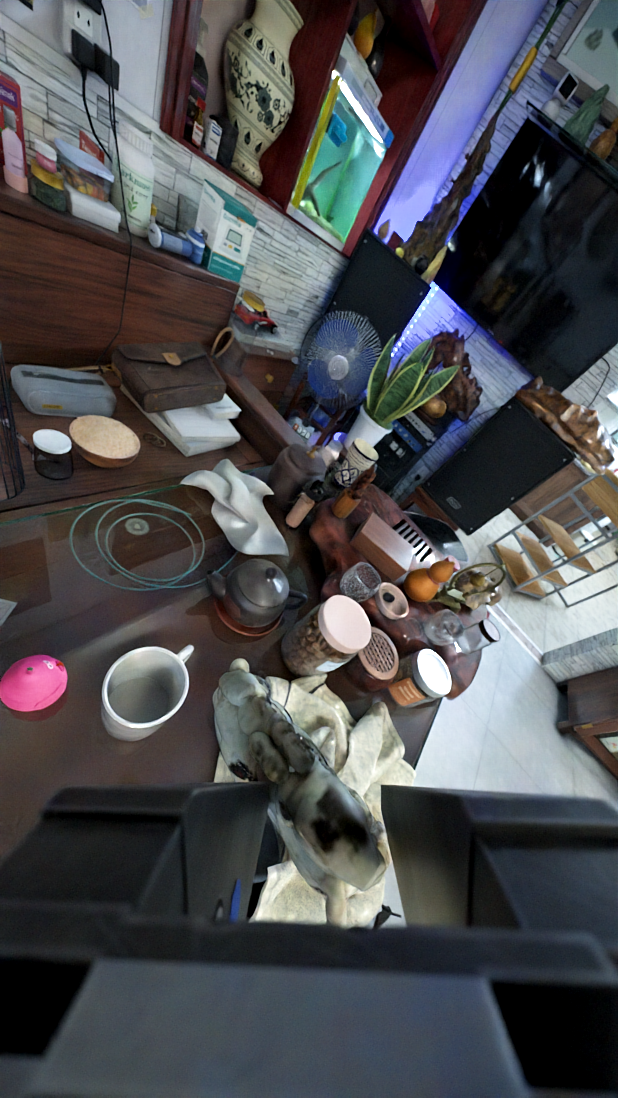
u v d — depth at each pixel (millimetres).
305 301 1585
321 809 106
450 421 1872
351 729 523
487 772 1407
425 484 1789
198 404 971
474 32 1148
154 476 848
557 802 53
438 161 1473
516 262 1491
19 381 711
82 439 707
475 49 1196
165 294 926
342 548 697
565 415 1375
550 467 1437
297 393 1884
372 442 1340
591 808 52
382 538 718
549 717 1904
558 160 1312
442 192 1611
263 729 135
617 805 1772
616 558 6201
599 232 1320
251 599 485
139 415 946
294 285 1469
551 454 1415
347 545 713
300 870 120
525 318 1544
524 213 1420
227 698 149
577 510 3656
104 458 724
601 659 1976
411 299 1438
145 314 932
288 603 589
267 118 974
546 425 1416
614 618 3807
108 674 321
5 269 679
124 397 955
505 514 3839
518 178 1393
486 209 1484
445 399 1769
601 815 50
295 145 1078
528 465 1477
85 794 56
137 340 974
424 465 2152
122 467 810
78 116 725
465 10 1079
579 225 1343
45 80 664
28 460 691
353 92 1028
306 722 488
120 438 743
